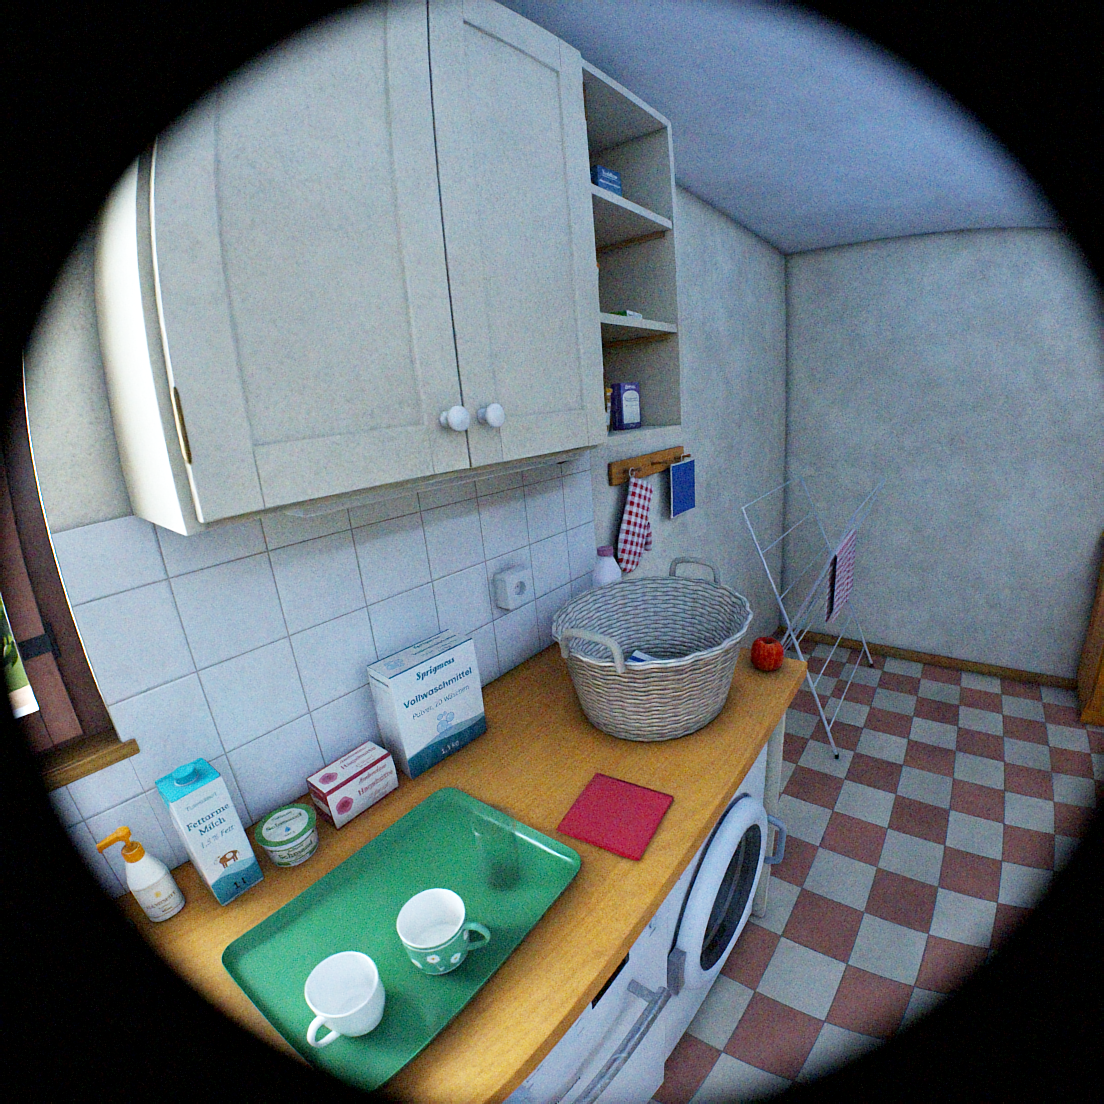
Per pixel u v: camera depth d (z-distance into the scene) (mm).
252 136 426
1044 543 2250
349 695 931
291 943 587
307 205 484
